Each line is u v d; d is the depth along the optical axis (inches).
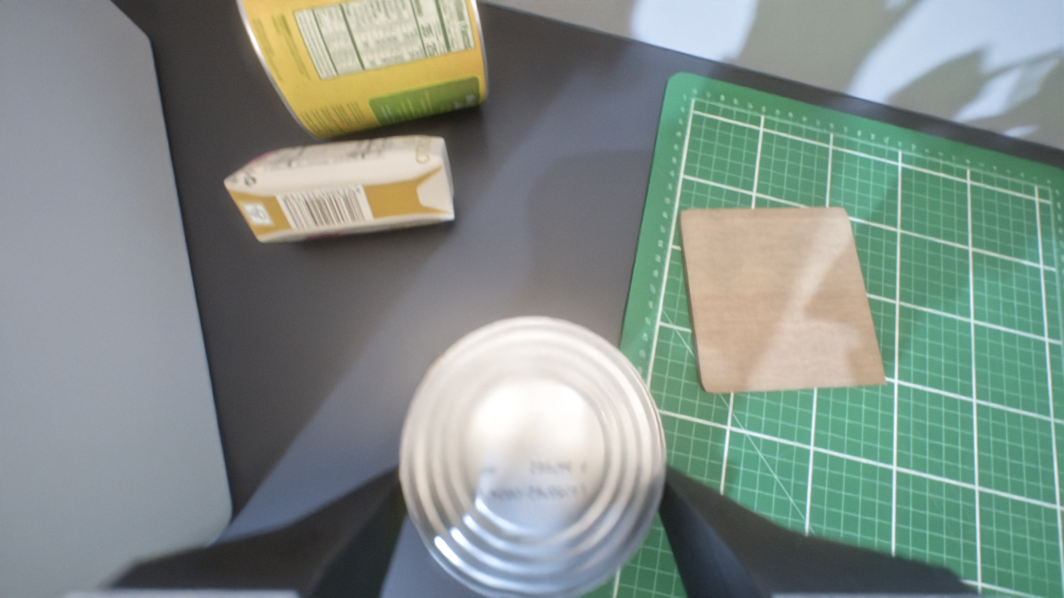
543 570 3.78
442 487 3.87
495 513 3.84
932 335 8.74
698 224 8.74
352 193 6.80
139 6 9.22
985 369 8.65
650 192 9.01
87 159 6.34
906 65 8.95
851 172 9.50
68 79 6.45
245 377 7.64
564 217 8.83
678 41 9.72
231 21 9.30
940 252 9.20
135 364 6.04
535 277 8.48
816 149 9.57
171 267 7.39
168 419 6.31
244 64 9.09
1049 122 9.50
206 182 8.42
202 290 7.94
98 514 4.91
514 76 9.52
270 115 8.86
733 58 9.83
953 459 8.18
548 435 4.03
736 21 8.89
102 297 5.86
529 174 8.99
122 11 9.16
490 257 8.51
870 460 8.05
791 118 9.71
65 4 6.87
